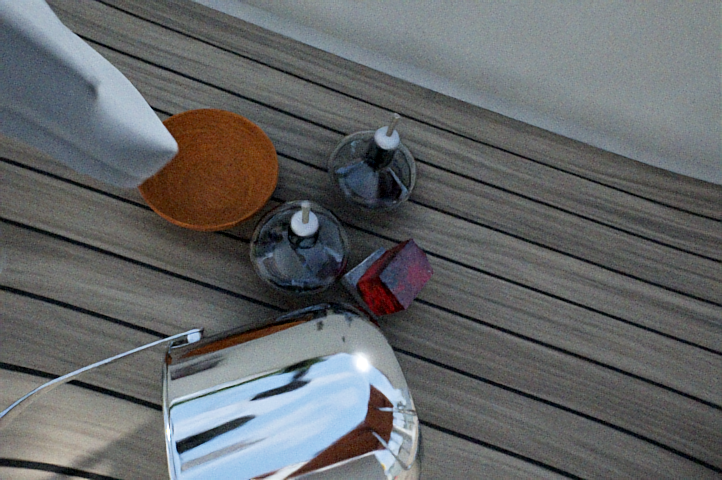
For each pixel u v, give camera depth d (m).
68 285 0.359
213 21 0.485
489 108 0.512
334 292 0.393
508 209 0.457
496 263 0.431
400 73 0.510
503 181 0.469
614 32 0.412
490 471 0.359
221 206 0.397
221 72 0.461
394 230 0.426
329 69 0.487
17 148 0.395
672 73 0.436
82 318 0.352
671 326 0.436
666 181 0.504
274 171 0.376
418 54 0.499
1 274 0.355
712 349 0.434
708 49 0.412
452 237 0.434
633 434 0.391
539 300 0.423
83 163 0.060
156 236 0.386
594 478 0.371
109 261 0.371
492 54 0.470
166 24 0.473
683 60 0.423
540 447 0.372
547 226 0.457
